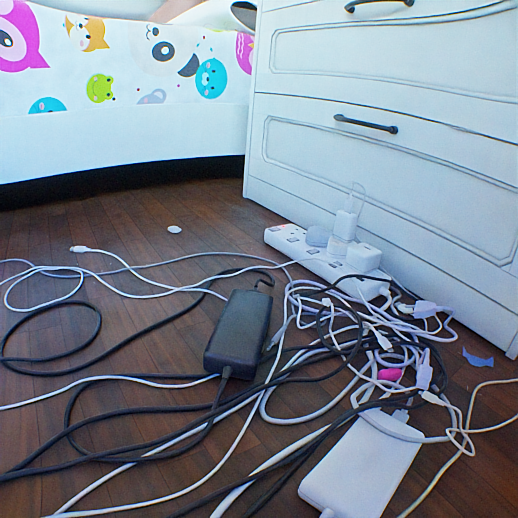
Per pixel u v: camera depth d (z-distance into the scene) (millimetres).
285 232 681
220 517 225
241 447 294
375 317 493
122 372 361
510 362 409
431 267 526
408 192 545
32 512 211
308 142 721
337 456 259
